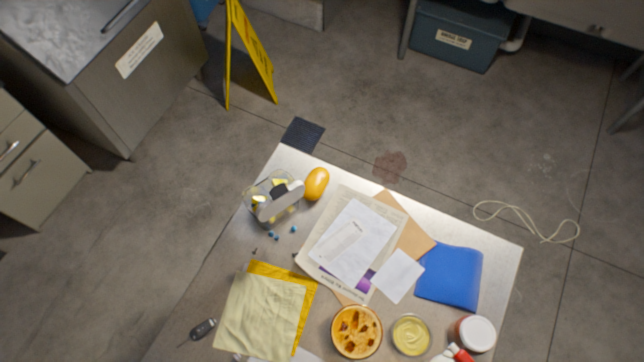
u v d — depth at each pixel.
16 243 2.027
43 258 1.993
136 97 1.950
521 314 1.870
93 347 1.812
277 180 1.068
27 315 1.874
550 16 1.875
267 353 0.965
